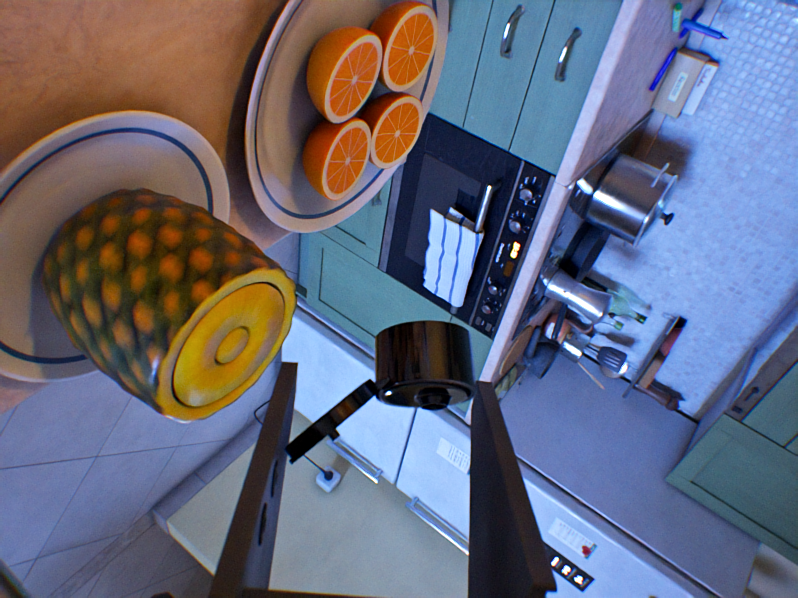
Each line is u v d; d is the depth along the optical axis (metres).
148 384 0.337
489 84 1.463
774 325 1.948
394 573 2.463
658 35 1.405
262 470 0.130
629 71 1.362
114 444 2.086
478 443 0.167
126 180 0.406
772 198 1.775
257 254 0.371
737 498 1.973
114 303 0.335
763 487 1.891
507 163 1.545
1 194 0.333
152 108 0.402
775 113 1.662
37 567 2.096
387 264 2.022
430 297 1.978
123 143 0.387
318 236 2.170
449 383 0.164
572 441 2.184
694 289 2.063
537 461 2.107
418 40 0.530
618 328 2.221
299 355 2.540
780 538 1.947
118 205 0.367
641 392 2.323
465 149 1.600
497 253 1.715
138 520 2.474
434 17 0.530
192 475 2.627
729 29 1.626
